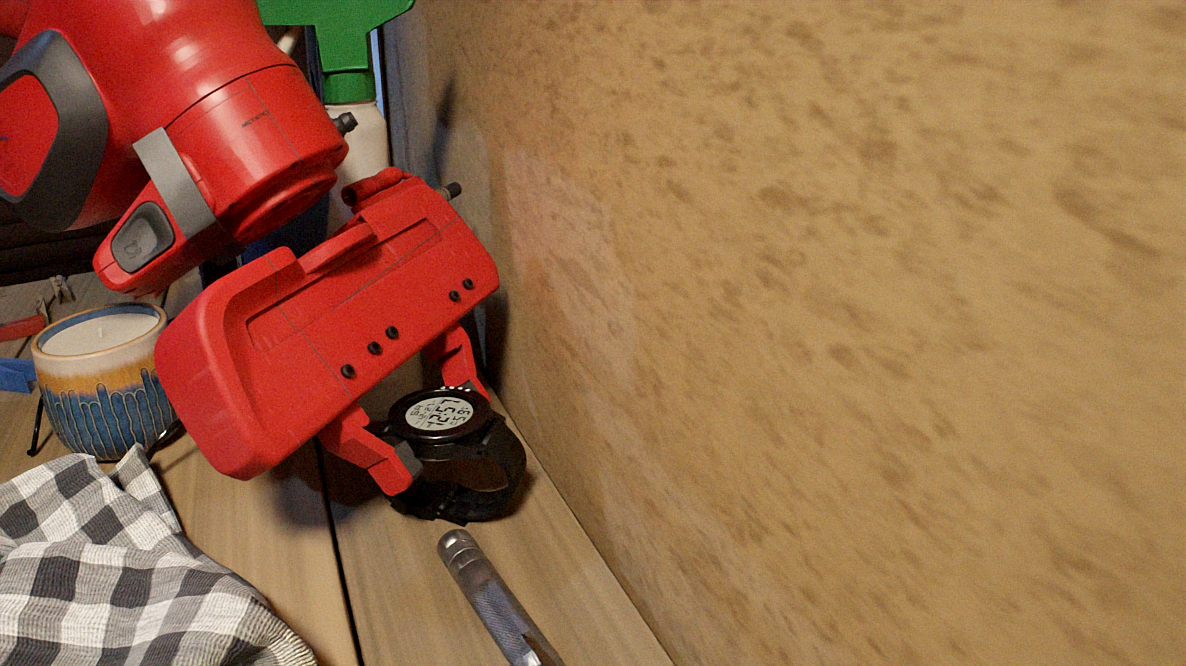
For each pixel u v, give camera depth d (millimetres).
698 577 297
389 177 434
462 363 417
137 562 295
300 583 352
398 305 383
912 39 154
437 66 577
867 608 199
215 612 263
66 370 406
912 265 167
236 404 291
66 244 1657
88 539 334
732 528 265
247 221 343
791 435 223
